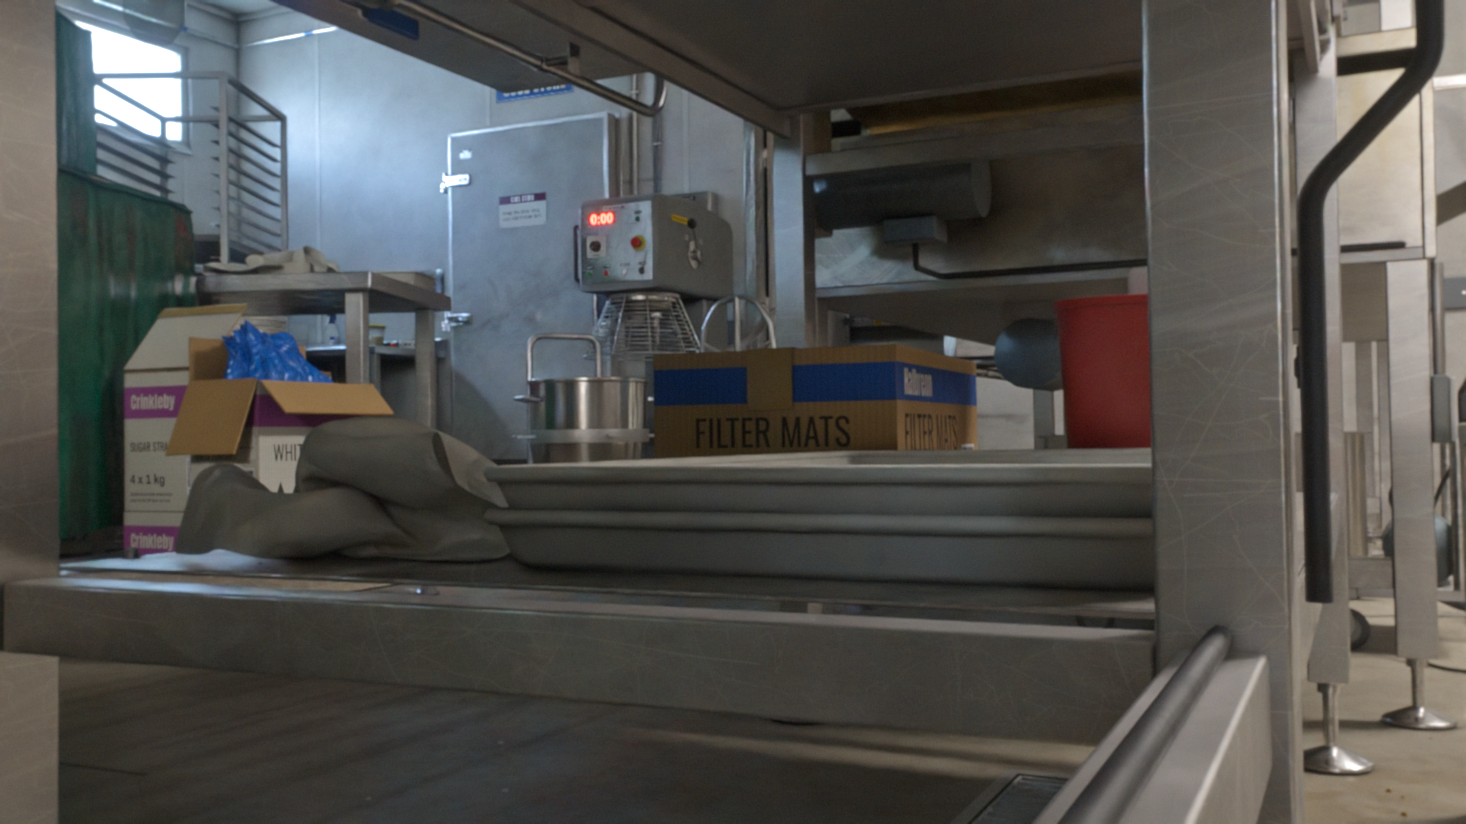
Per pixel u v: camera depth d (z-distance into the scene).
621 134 6.821
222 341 2.515
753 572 0.674
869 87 1.693
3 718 0.744
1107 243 1.920
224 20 7.928
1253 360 0.451
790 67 1.596
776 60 1.565
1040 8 1.390
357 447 0.795
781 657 0.535
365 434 0.854
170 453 2.380
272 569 0.762
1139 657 0.473
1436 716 1.739
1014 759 1.595
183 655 0.682
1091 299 1.195
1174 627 0.461
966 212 1.857
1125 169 1.910
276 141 7.866
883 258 2.070
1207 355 0.457
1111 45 1.527
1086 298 1.197
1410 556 1.749
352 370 2.958
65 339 2.473
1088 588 0.603
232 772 1.590
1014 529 0.600
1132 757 0.269
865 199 1.894
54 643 0.724
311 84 7.751
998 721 0.495
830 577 0.656
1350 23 5.332
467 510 0.828
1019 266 1.976
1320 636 1.533
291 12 7.826
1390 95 0.451
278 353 2.482
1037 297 2.166
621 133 6.821
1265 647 0.448
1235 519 0.453
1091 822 0.225
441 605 0.611
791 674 0.533
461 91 7.273
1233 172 0.455
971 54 1.553
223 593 0.672
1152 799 0.270
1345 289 2.116
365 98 7.571
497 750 1.679
